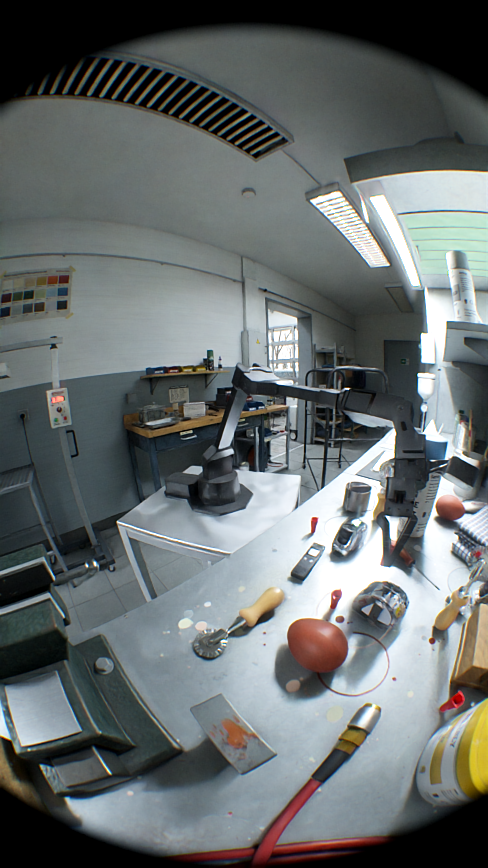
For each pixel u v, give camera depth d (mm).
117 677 152
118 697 128
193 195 1139
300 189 1086
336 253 2100
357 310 4418
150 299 1744
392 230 557
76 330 1378
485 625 131
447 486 564
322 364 4025
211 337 2297
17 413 1147
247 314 2505
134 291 1620
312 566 348
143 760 65
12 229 669
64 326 1300
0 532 1108
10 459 1172
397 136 344
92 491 1707
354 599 262
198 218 1472
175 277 1845
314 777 55
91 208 967
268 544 424
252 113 366
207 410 2271
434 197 303
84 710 72
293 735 110
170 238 1672
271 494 778
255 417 2213
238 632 246
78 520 1630
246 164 835
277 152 711
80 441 1583
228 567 368
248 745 72
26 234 782
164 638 230
